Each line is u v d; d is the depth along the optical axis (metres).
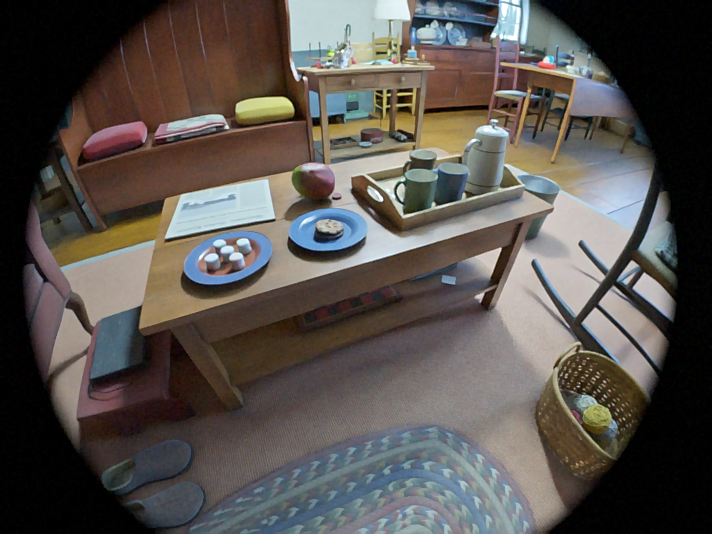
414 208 0.746
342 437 0.766
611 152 2.763
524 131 3.210
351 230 0.705
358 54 2.034
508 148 2.673
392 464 0.700
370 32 3.298
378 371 0.920
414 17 3.268
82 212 1.623
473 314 1.089
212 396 0.861
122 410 0.615
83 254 1.498
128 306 1.164
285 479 0.677
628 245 0.724
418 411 0.815
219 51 1.757
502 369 0.905
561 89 2.068
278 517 0.610
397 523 0.597
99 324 0.804
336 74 1.736
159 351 0.732
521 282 1.216
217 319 0.611
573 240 1.453
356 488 0.660
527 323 1.044
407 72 1.895
